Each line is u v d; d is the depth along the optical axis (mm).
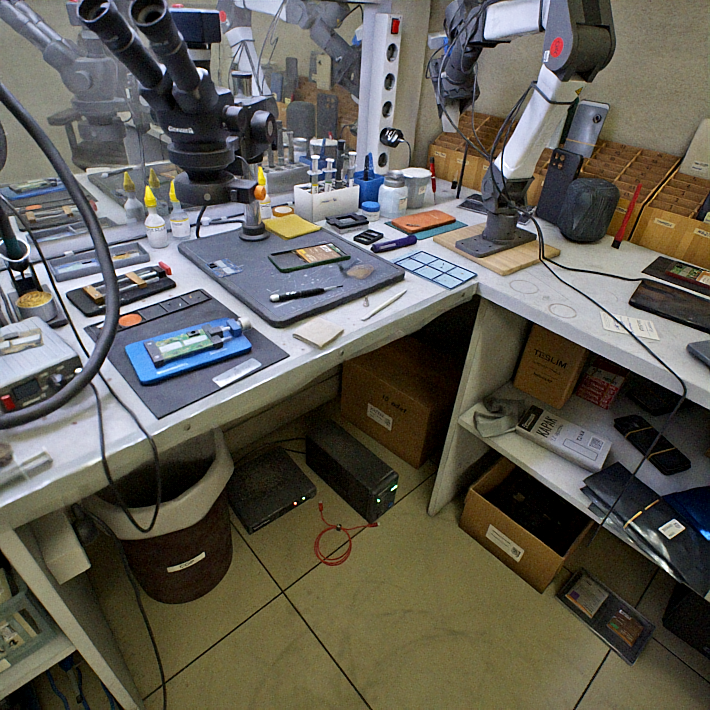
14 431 503
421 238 1000
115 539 647
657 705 956
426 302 782
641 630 1072
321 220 1058
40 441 494
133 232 918
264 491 1290
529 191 1199
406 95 1225
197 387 574
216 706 918
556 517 1232
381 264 855
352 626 1057
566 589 1149
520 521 1197
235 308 734
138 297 732
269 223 959
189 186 675
